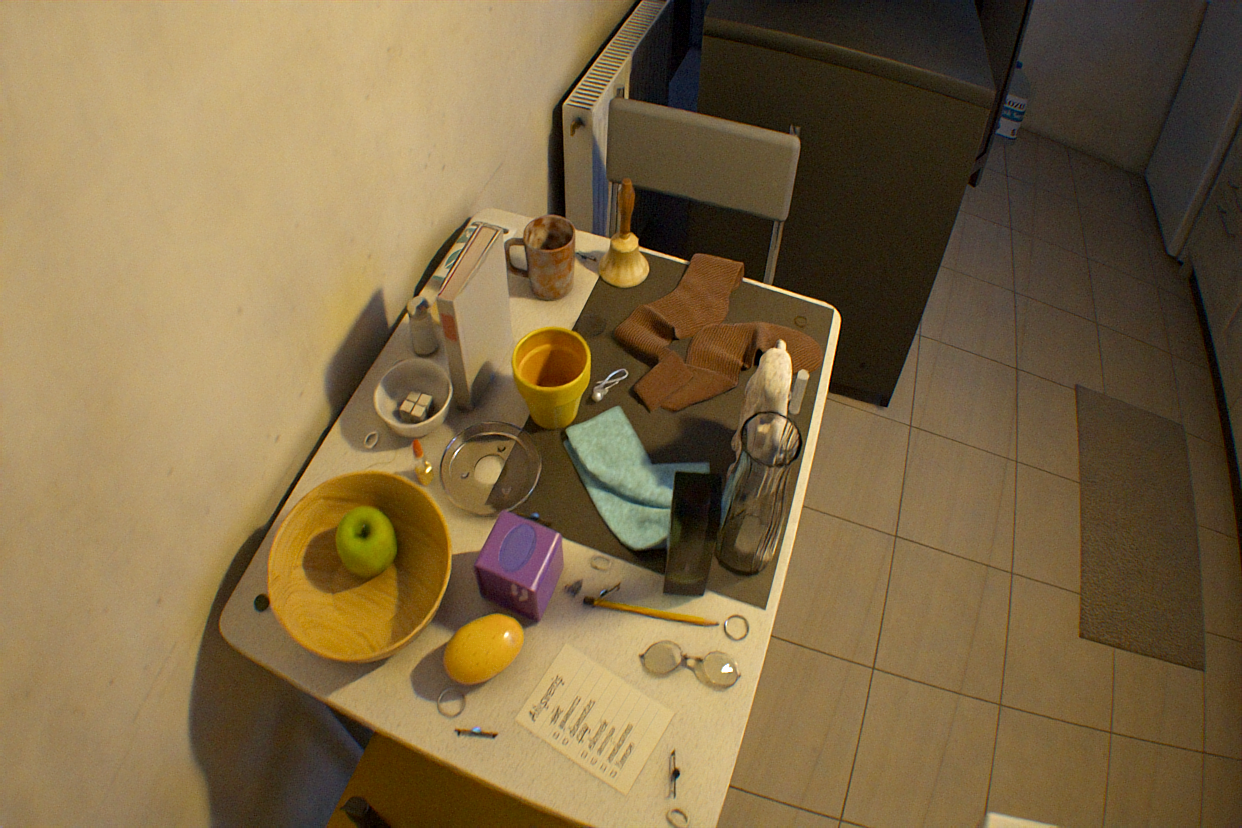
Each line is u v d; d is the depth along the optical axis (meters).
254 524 0.952
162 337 0.715
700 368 1.106
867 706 1.553
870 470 1.926
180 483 0.790
